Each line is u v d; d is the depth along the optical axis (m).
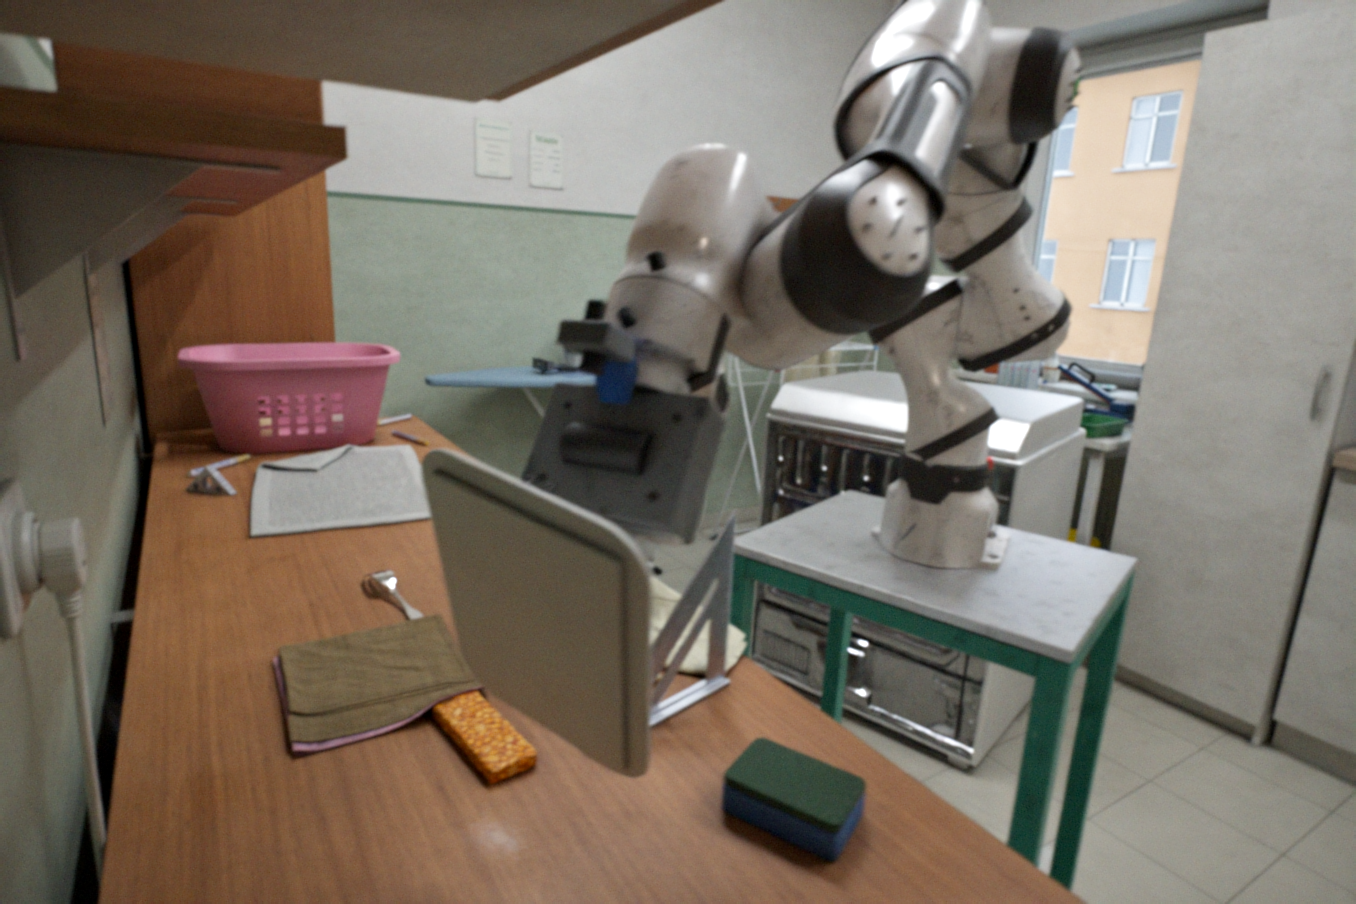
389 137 2.732
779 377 3.935
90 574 0.798
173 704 0.697
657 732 0.684
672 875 0.524
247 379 1.487
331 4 0.339
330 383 1.566
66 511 0.697
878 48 0.642
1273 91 2.036
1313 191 1.981
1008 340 0.959
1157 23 2.940
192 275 1.675
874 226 0.462
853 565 1.030
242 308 1.738
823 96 3.698
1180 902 1.647
